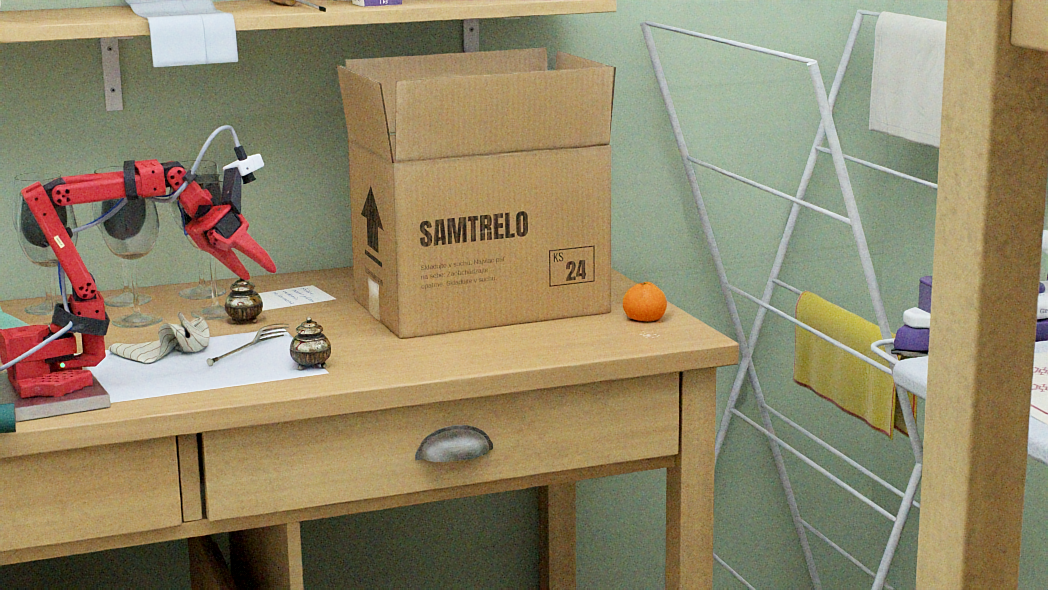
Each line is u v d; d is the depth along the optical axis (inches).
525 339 87.58
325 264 102.70
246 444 79.67
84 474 77.36
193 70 97.10
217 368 83.45
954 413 27.60
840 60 111.29
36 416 76.37
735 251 112.17
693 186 108.34
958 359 27.33
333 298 95.79
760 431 116.36
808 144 112.04
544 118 87.68
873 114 108.11
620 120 106.98
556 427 85.07
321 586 107.95
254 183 99.96
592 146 91.80
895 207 114.05
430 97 84.91
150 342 86.27
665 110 107.88
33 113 94.67
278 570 87.00
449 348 86.22
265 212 100.62
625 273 109.80
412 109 84.77
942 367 27.80
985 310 26.72
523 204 88.67
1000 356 27.04
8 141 94.59
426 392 81.14
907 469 116.00
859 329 101.10
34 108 94.62
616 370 84.37
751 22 108.40
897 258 114.47
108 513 78.20
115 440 76.50
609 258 91.33
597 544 114.16
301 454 80.74
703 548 89.95
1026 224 26.57
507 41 103.12
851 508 120.60
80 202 76.68
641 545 115.37
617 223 108.71
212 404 78.15
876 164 114.21
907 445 115.68
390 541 108.83
